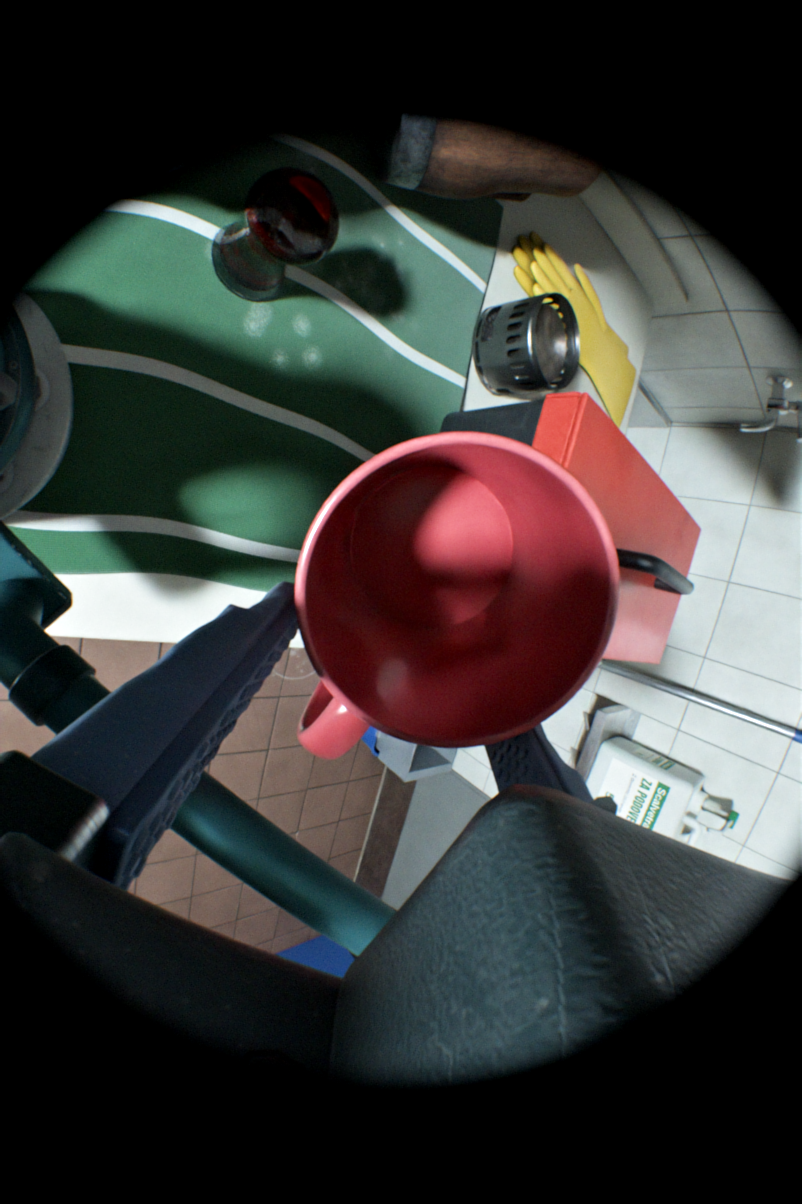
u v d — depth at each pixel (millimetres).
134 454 279
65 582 273
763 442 953
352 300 344
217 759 1373
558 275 469
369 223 331
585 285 506
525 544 172
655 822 934
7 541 181
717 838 943
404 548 193
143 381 270
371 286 351
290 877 163
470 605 200
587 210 497
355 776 1802
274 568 367
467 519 189
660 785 938
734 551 995
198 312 277
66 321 230
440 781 1653
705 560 1047
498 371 426
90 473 265
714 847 944
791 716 863
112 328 248
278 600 111
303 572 102
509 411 367
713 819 959
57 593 200
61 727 145
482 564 194
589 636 111
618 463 369
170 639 329
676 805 905
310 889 165
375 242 340
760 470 957
